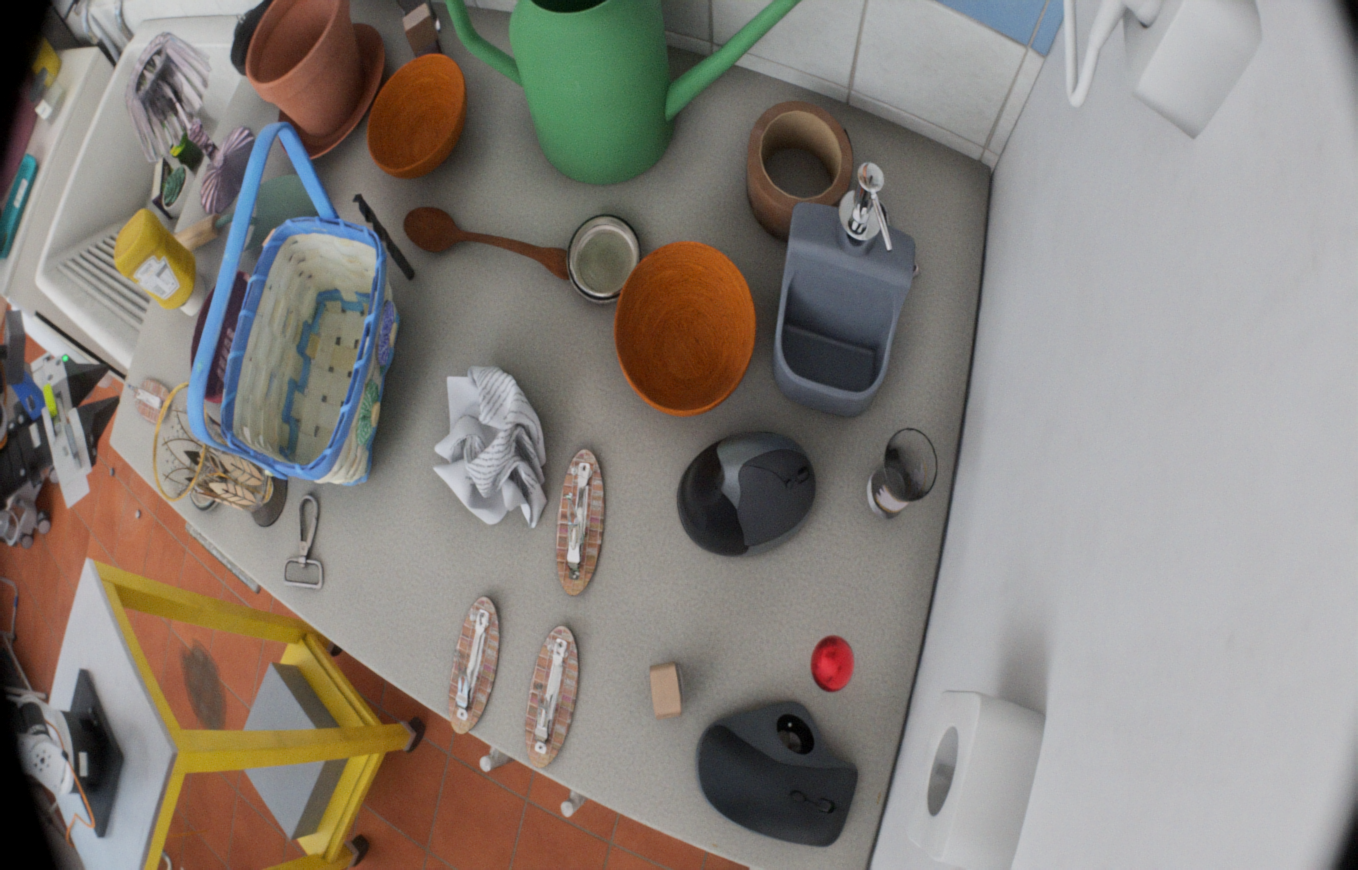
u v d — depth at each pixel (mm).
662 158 651
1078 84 277
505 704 544
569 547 555
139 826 544
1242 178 186
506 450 530
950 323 604
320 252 564
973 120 600
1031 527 374
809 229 496
